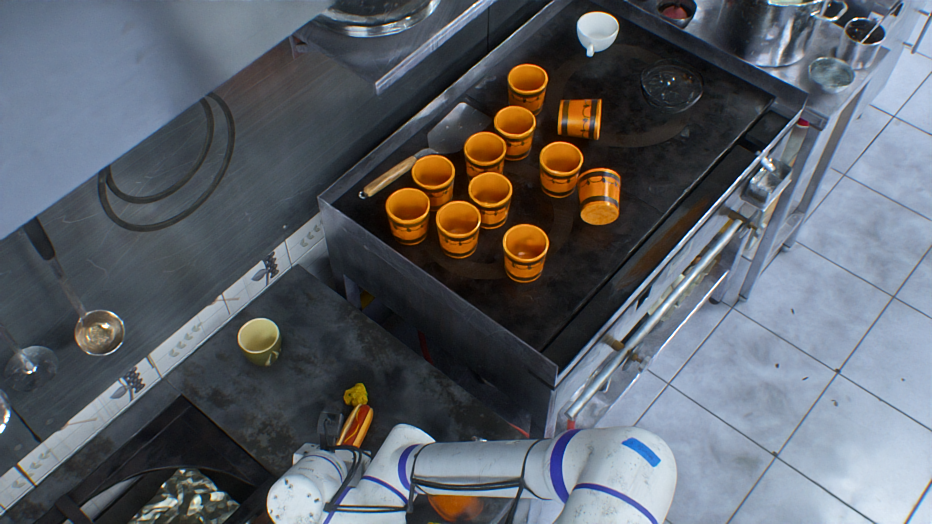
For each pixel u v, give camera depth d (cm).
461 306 190.3
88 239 169.0
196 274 198.9
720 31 233.6
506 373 196.6
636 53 234.1
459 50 232.2
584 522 120.9
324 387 205.5
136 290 186.7
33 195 64.8
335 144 212.6
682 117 221.9
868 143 323.4
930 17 285.9
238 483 210.2
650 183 210.8
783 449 261.2
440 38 164.0
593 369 205.5
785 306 287.1
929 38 351.6
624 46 235.5
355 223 199.1
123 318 188.3
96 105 64.7
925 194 310.8
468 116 222.7
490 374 202.4
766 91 226.3
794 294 289.5
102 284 178.2
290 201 211.0
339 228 206.2
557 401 196.0
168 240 186.0
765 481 255.9
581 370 197.5
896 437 263.0
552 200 208.3
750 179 223.5
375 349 210.7
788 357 277.2
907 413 267.1
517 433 199.0
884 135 325.3
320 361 209.1
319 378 206.7
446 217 199.1
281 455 196.7
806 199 277.8
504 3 236.6
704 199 211.8
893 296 288.7
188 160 177.9
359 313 216.1
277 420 201.2
